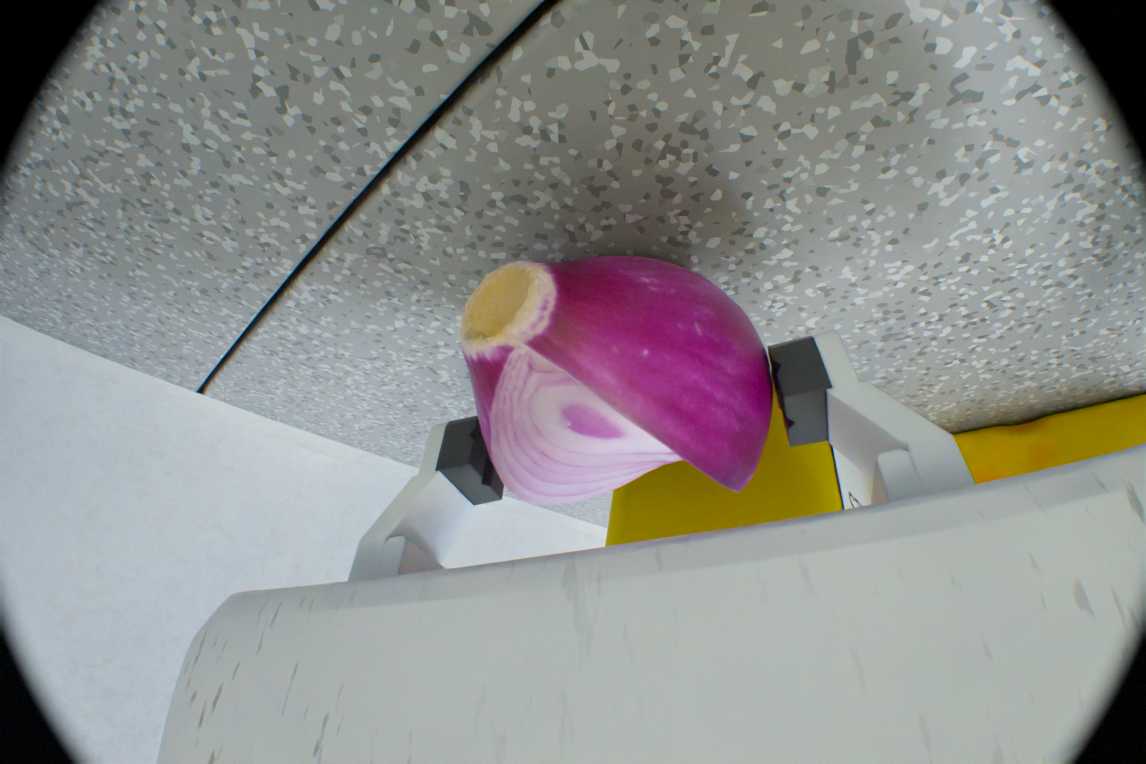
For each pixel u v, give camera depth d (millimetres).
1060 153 94
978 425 209
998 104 88
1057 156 94
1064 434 187
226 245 145
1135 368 158
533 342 95
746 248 131
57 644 188
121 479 224
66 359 214
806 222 121
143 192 126
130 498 225
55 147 110
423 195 124
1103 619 55
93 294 172
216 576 244
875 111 94
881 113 94
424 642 90
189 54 91
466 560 349
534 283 97
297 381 225
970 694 57
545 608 86
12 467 191
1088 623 56
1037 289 131
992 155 98
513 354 99
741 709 67
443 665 86
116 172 119
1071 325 143
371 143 111
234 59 93
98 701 193
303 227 137
